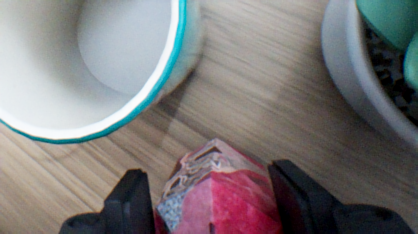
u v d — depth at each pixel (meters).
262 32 0.162
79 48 0.193
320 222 0.076
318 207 0.077
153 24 0.178
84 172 0.185
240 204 0.102
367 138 0.139
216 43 0.169
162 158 0.170
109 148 0.182
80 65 0.183
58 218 0.187
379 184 0.135
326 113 0.146
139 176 0.117
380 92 0.089
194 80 0.171
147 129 0.176
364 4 0.086
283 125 0.152
